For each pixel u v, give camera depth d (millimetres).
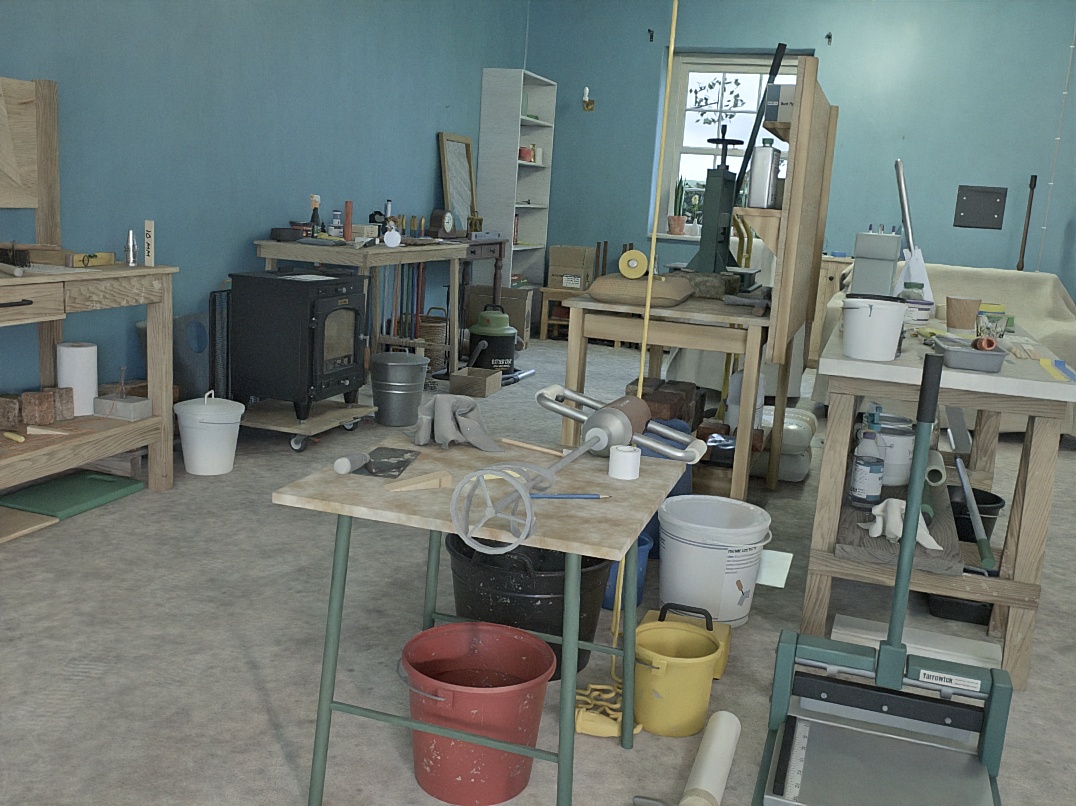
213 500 3548
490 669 2078
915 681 2070
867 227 7520
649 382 3829
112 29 3892
